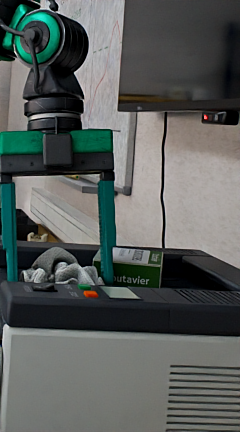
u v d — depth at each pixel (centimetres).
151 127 189.3
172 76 144.8
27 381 81.3
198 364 82.8
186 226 160.5
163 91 149.7
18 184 439.0
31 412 81.5
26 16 99.1
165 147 177.5
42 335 81.2
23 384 81.3
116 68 222.3
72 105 96.5
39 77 96.1
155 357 82.3
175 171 169.5
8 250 95.9
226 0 120.5
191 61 134.9
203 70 128.7
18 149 96.3
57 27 96.3
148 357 82.3
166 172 175.7
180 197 165.2
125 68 179.5
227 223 139.3
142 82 164.6
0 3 100.9
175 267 115.2
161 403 82.6
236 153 137.2
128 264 99.5
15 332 81.0
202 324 82.6
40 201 320.4
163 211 159.5
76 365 81.7
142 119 197.6
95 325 81.6
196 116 158.5
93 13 258.2
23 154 96.4
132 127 202.5
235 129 138.3
